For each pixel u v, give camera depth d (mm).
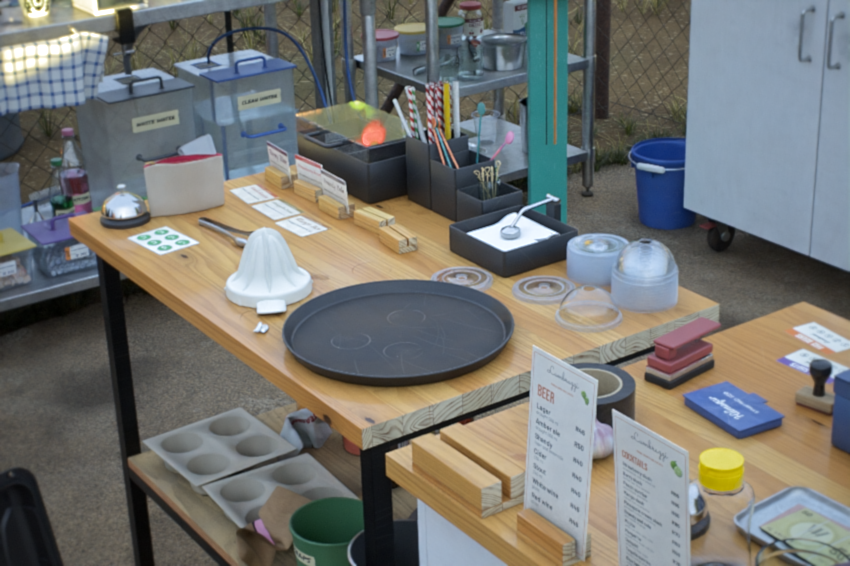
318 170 2638
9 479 2481
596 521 1672
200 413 3558
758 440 1827
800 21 3751
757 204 4093
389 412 1923
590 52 4654
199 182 2602
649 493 1446
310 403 1990
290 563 2432
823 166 3861
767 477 1747
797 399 1902
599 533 1649
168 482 2681
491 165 2543
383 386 1987
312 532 2415
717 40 4065
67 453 3401
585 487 1560
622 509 1494
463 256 2392
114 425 3517
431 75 4340
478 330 2129
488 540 1672
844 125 3769
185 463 2653
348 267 2374
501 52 4520
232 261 2412
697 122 4209
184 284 2331
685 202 4333
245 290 2248
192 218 2600
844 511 1658
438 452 1744
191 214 2618
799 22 3808
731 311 3996
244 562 2349
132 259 2434
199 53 6133
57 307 4100
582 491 1565
